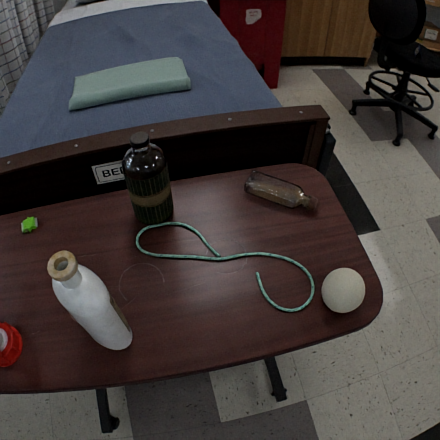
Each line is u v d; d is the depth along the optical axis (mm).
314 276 563
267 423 1022
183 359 477
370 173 1752
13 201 687
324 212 647
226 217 637
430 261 1410
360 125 2021
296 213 644
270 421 1026
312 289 542
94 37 1305
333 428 998
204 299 537
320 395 1077
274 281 557
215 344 492
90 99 922
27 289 535
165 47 1189
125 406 1047
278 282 556
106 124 886
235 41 1242
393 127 2034
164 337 497
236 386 1106
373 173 1753
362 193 1660
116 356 475
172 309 526
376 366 1131
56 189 698
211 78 1027
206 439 987
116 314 416
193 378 1122
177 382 1111
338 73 2451
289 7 2039
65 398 1044
